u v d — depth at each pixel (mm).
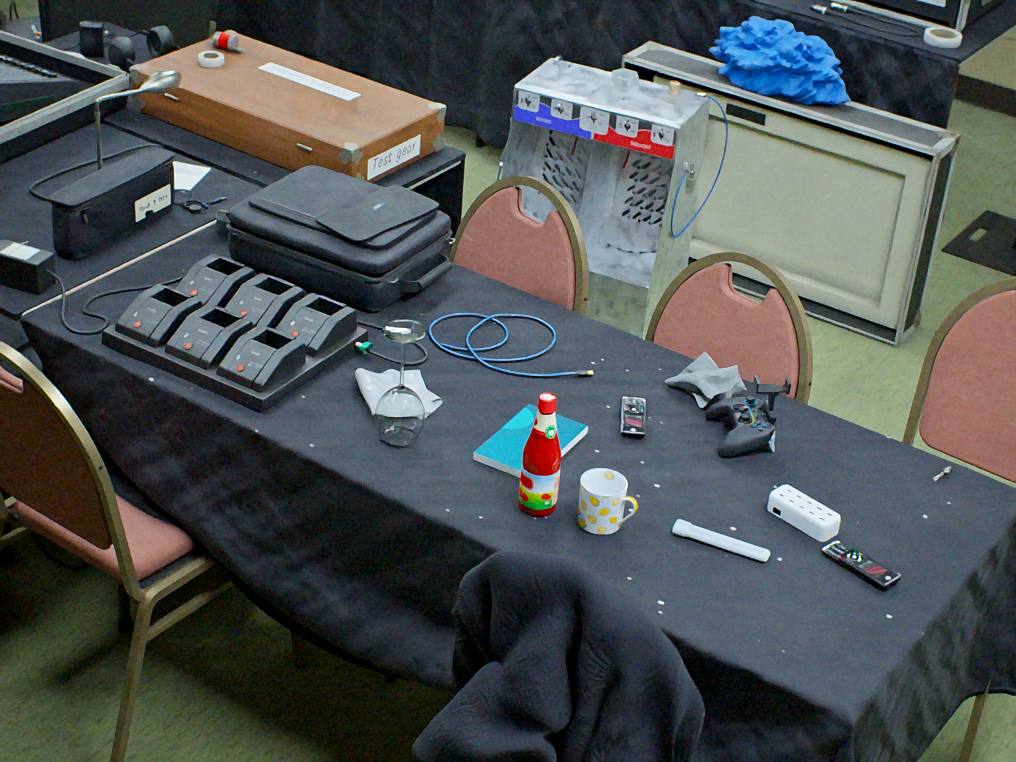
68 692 3740
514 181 3882
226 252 3861
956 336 3727
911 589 3019
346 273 3647
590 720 2708
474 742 2728
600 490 3130
